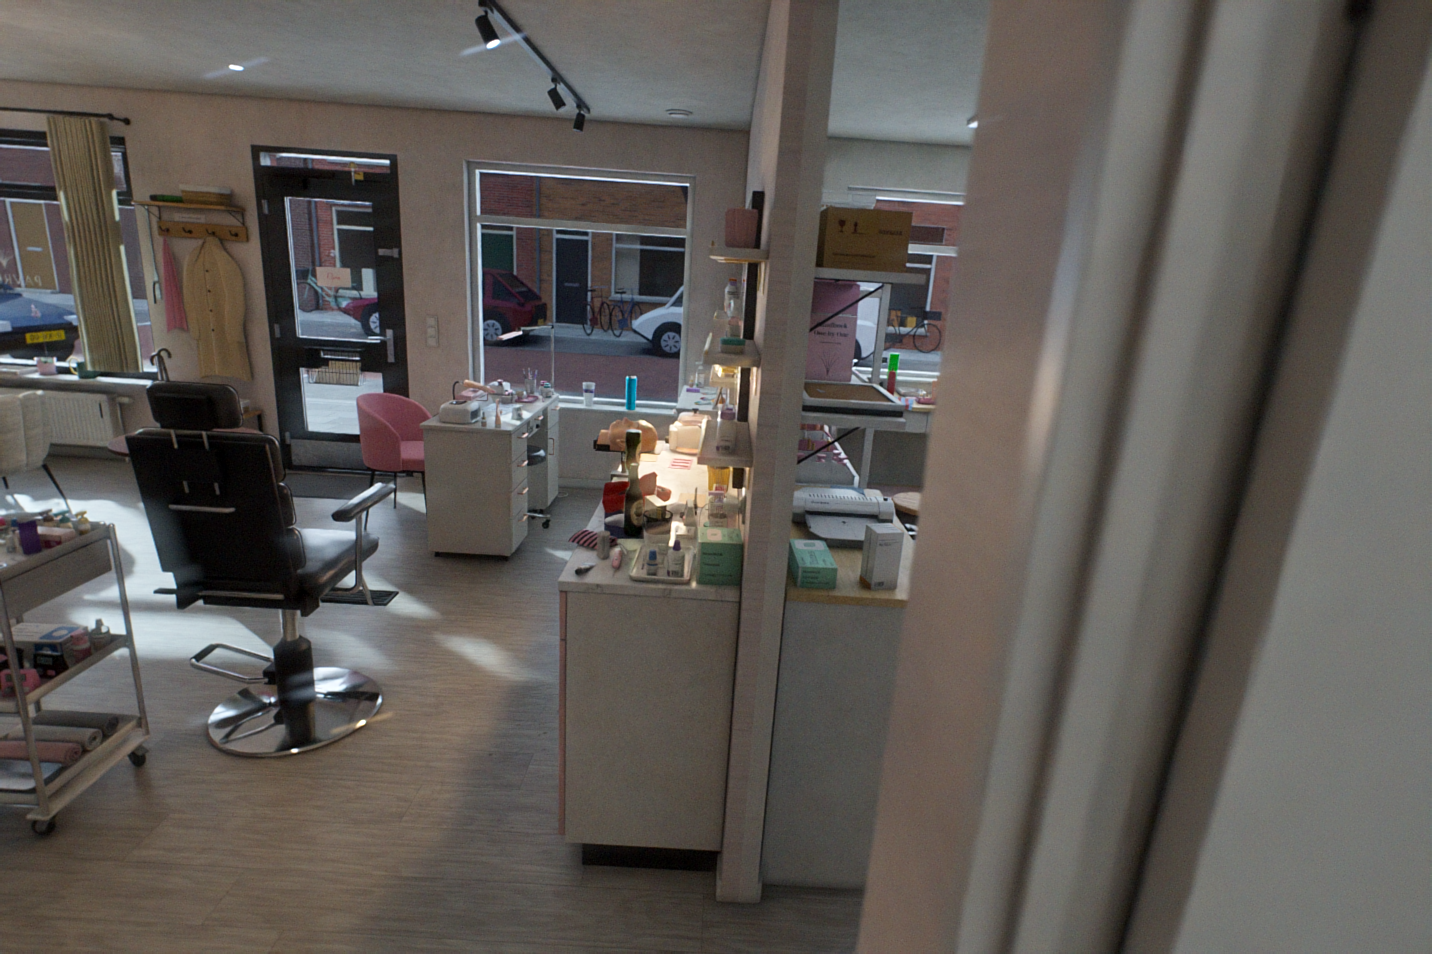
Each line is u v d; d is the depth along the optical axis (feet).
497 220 17.579
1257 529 1.328
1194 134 1.184
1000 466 1.639
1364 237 1.143
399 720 9.232
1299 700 1.337
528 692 10.003
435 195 17.138
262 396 18.413
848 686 6.563
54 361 18.175
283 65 13.380
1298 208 1.250
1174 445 1.361
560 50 11.188
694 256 17.481
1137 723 1.518
